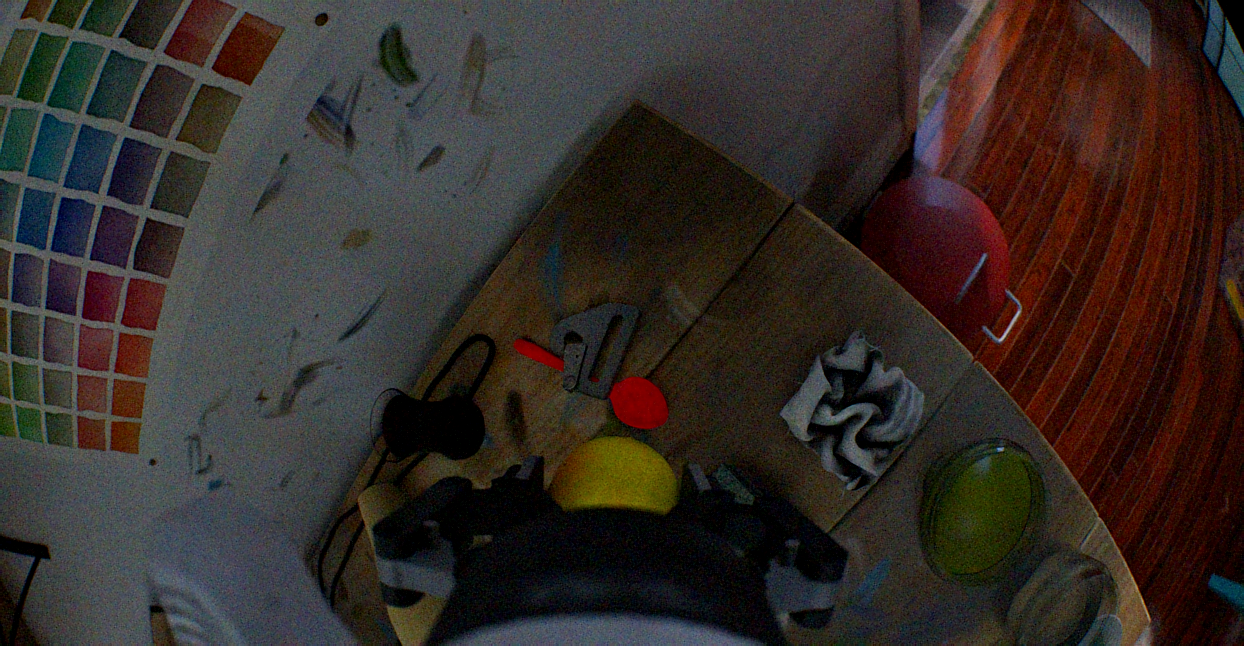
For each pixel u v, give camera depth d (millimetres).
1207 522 381
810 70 618
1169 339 631
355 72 272
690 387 373
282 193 295
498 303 463
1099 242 799
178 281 261
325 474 529
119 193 184
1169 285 633
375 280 412
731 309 367
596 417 404
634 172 417
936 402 291
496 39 326
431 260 443
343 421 497
